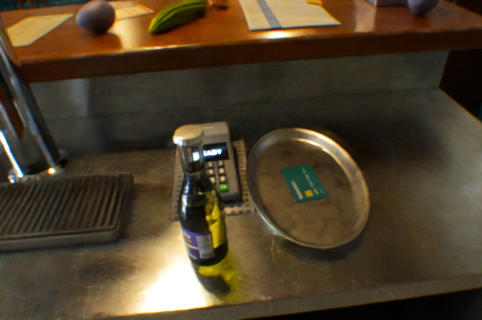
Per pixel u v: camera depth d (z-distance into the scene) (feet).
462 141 2.128
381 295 1.402
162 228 1.662
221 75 2.496
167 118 2.500
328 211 1.696
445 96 2.602
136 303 1.351
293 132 2.212
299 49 2.043
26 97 1.783
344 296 1.376
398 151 2.073
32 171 1.951
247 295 1.363
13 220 1.628
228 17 2.396
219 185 1.747
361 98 2.623
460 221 1.614
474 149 2.057
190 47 1.976
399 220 1.638
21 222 1.618
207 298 1.359
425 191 1.788
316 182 1.864
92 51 1.965
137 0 2.982
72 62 1.951
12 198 1.756
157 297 1.370
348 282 1.389
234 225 1.659
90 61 1.959
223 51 2.006
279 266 1.465
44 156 1.956
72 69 1.975
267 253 1.521
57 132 2.415
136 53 1.962
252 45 2.002
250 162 1.968
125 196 1.746
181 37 2.085
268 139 2.166
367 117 2.399
